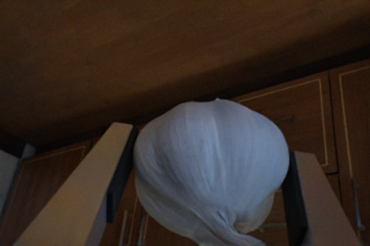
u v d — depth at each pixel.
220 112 0.120
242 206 0.115
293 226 0.114
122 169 0.117
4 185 2.386
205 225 0.117
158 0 1.458
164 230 1.613
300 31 1.525
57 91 2.032
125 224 1.750
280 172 0.122
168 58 1.729
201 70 1.779
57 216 0.099
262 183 0.118
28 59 1.829
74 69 1.861
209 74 1.798
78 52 1.753
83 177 0.111
